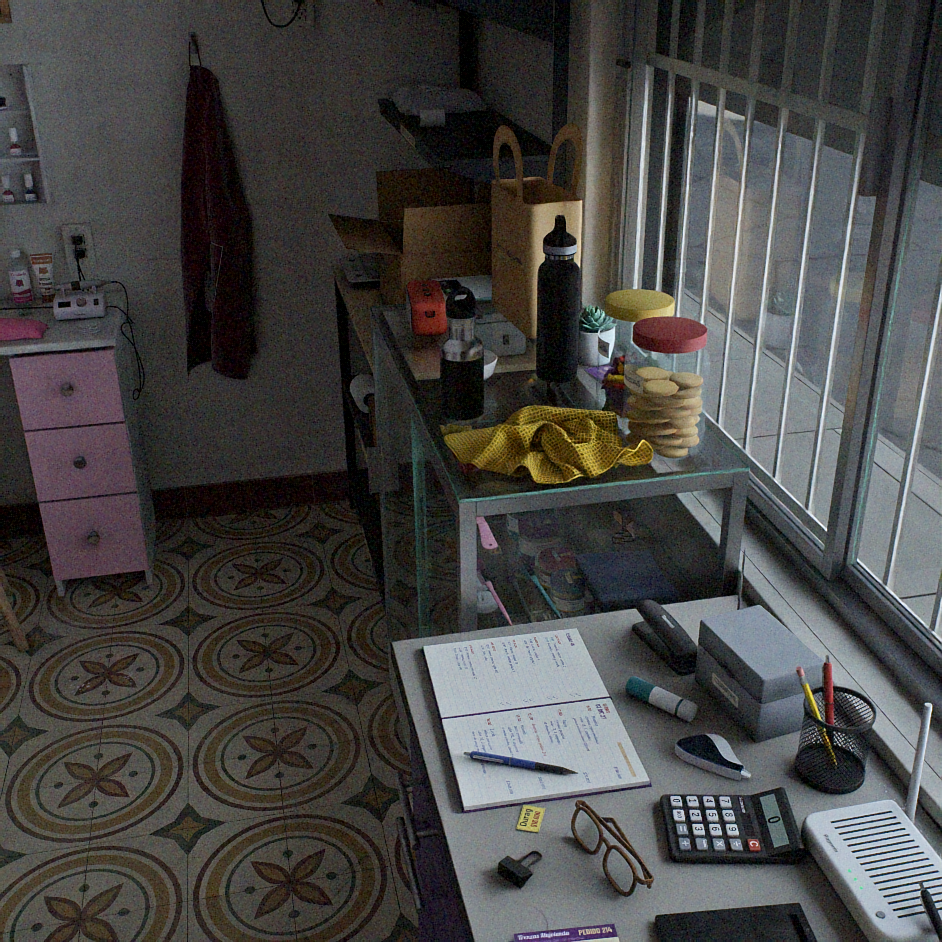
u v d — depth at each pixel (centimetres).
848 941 113.8
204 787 247.6
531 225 206.7
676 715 145.1
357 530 350.4
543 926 115.9
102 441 299.1
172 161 311.3
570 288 188.3
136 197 313.3
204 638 298.8
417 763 162.9
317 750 258.2
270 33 302.6
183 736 263.1
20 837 234.7
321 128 316.1
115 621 306.5
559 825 128.7
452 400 178.1
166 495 353.3
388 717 268.5
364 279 305.6
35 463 297.7
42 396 290.3
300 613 309.1
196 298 318.2
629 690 148.8
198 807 242.1
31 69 293.8
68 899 219.7
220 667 287.2
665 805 129.9
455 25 312.0
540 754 138.4
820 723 129.6
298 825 236.9
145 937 211.3
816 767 136.5
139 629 302.9
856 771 131.8
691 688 151.1
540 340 193.7
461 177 296.2
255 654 292.1
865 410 153.6
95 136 304.2
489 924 116.2
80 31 292.4
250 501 360.6
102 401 294.4
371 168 324.0
